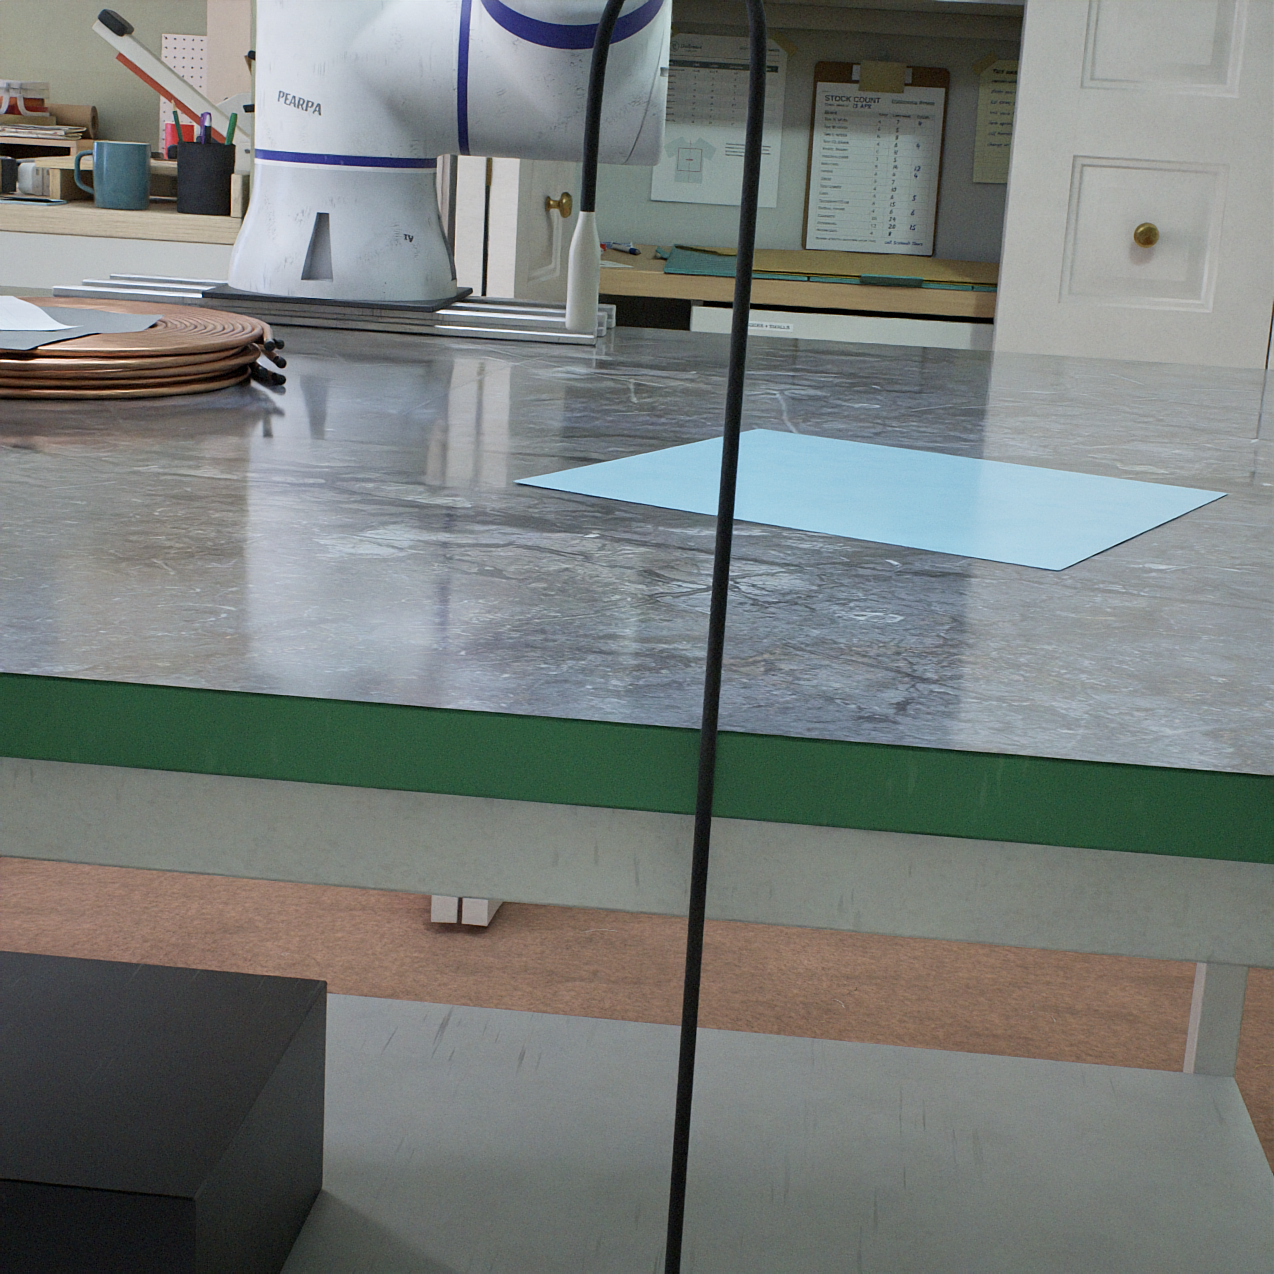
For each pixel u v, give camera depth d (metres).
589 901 0.743
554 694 0.745
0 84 5.878
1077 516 1.142
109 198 3.028
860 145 3.667
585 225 0.760
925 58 3.637
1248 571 1.026
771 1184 1.787
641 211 3.724
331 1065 1.958
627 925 2.960
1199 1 2.864
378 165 1.812
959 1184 1.806
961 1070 2.023
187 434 1.244
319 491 1.093
